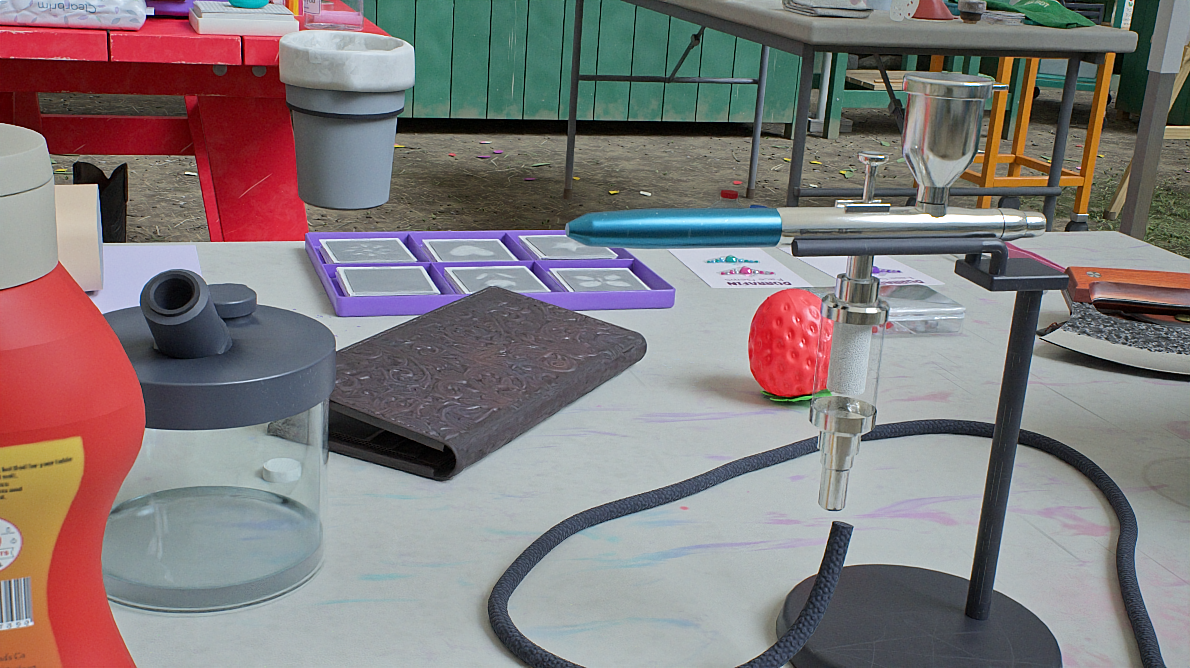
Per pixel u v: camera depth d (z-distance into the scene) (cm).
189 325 46.5
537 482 61.1
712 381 74.9
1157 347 82.3
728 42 573.5
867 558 56.2
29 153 31.1
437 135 552.3
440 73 543.1
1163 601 54.4
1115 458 68.2
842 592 51.0
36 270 31.7
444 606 50.4
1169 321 86.6
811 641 47.7
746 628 50.3
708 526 58.0
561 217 434.6
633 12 558.1
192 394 45.9
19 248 31.1
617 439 66.3
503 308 76.1
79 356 32.1
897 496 62.2
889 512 60.5
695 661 47.9
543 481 61.2
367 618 49.2
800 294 71.0
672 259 98.5
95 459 32.6
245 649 46.9
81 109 553.9
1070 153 605.8
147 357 47.9
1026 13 305.9
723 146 570.1
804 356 70.0
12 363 31.0
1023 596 54.0
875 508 60.8
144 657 46.0
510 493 59.8
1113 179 554.0
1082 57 314.9
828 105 600.4
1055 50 300.2
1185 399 77.1
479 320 74.0
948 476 64.7
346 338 77.7
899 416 71.7
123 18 195.4
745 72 579.6
